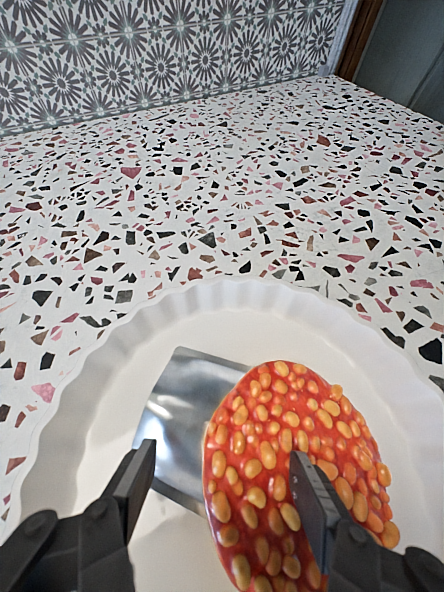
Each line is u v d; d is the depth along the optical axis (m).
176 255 0.264
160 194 0.327
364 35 1.173
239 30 0.444
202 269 0.252
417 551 0.071
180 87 0.478
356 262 0.252
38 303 0.234
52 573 0.069
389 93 1.219
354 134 0.404
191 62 0.453
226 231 0.283
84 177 0.355
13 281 0.250
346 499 0.124
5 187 0.346
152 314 0.191
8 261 0.266
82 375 0.159
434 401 0.145
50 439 0.143
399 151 0.370
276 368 0.156
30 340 0.213
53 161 0.383
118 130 0.438
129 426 0.167
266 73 0.520
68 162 0.380
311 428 0.140
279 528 0.112
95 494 0.148
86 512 0.077
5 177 0.360
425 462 0.147
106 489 0.092
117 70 0.422
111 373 0.184
